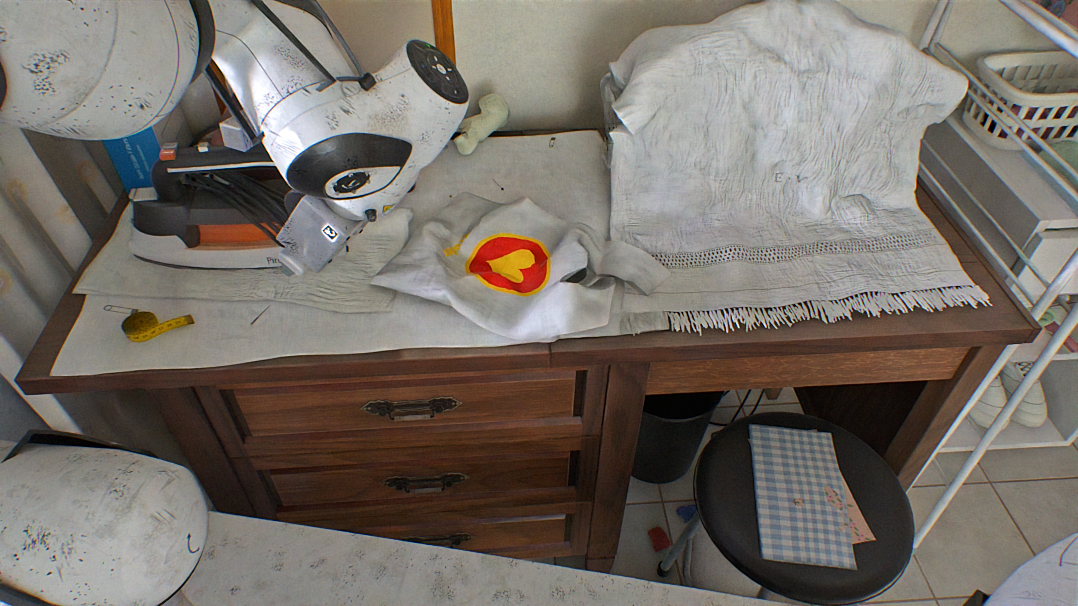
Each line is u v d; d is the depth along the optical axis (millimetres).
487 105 1238
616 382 997
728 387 1049
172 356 895
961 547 1548
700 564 1509
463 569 833
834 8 1008
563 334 932
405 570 831
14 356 978
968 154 1340
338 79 593
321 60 593
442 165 1206
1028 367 1689
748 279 1006
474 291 960
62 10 333
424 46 633
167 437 1362
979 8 1316
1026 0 1088
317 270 792
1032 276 1234
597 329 940
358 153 591
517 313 955
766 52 999
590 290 907
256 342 914
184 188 971
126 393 1242
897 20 1318
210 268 1005
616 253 1018
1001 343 974
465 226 1078
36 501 457
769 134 1035
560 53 1307
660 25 1286
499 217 1064
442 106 622
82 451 496
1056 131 1299
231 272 1004
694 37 989
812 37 1007
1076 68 1419
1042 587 447
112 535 454
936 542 1555
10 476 469
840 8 1015
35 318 1028
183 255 989
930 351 1028
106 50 358
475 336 927
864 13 1304
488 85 1338
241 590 813
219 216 966
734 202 1079
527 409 1027
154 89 393
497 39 1279
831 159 1050
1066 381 1643
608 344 925
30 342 1017
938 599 1468
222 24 553
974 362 1031
